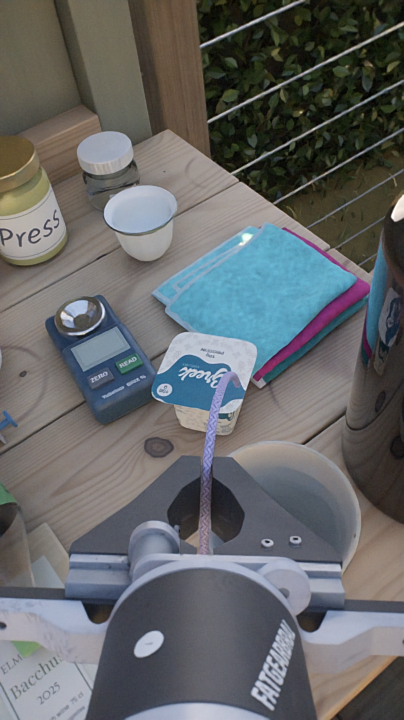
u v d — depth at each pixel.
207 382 0.398
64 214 0.607
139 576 0.172
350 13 1.538
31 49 0.573
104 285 0.539
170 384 0.401
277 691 0.127
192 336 0.426
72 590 0.182
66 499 0.415
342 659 0.169
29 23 0.558
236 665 0.128
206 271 0.504
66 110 0.634
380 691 1.065
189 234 0.568
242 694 0.121
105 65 0.594
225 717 0.115
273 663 0.134
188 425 0.427
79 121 0.617
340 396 0.441
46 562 0.379
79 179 0.641
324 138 1.859
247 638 0.138
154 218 0.554
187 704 0.117
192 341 0.423
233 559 0.171
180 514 0.239
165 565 0.165
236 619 0.143
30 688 0.335
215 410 0.271
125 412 0.445
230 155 1.671
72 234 0.586
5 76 0.575
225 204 0.589
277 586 0.167
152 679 0.126
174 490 0.235
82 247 0.573
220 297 0.483
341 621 0.175
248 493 0.234
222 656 0.130
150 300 0.521
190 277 0.507
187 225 0.576
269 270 0.496
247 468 0.324
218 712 0.116
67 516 0.407
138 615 0.150
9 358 0.498
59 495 0.417
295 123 1.865
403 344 0.270
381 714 1.044
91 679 0.336
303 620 0.181
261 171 1.844
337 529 0.320
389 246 0.261
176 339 0.426
